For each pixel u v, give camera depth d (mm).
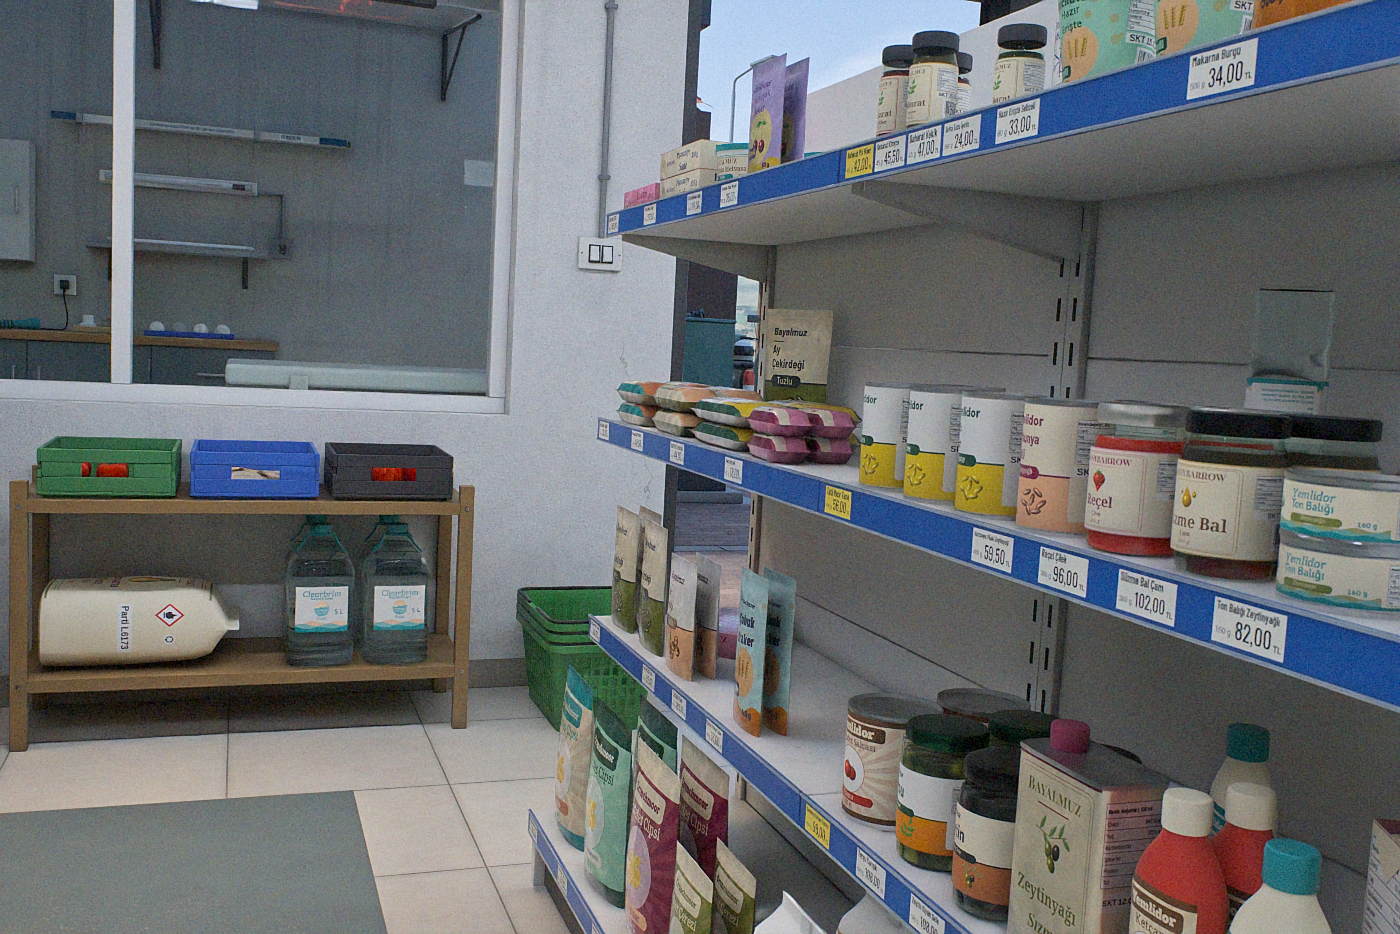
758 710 1619
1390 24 706
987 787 1123
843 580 2018
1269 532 862
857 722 1342
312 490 3021
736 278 12403
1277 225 1185
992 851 1119
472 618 3531
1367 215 1090
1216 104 874
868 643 1935
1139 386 1363
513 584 3560
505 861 2401
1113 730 1394
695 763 1811
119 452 2872
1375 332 1081
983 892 1125
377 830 2516
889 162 1246
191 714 3185
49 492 2833
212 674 2973
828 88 2099
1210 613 828
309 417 3329
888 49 1307
